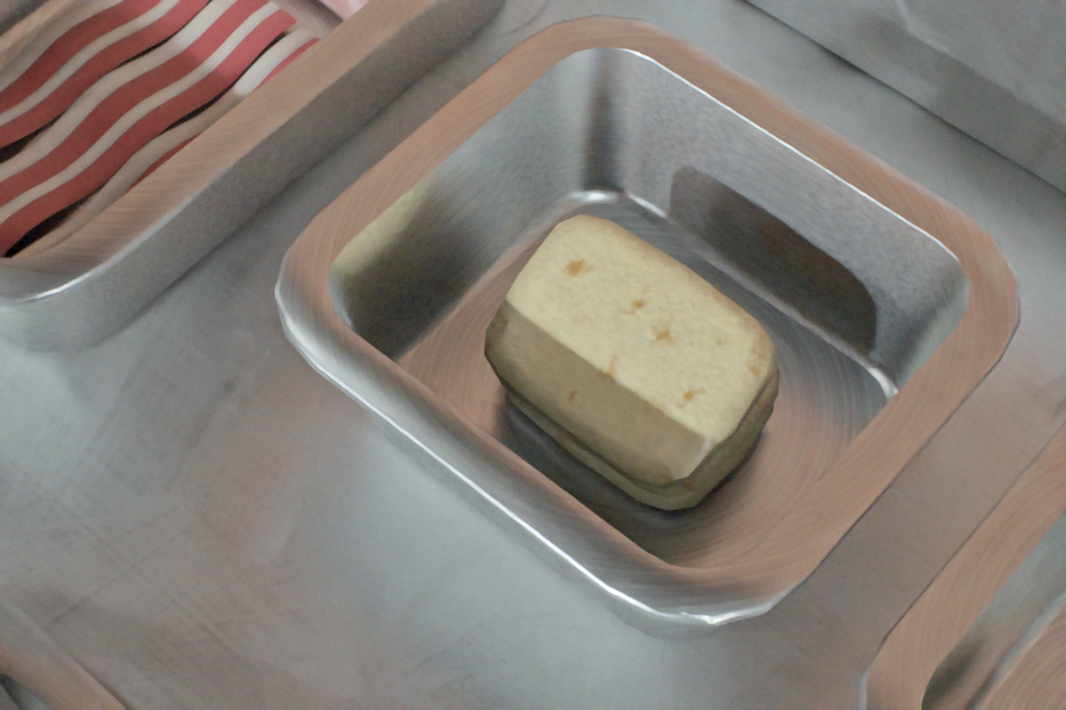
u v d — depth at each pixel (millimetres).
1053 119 608
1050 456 498
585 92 588
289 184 623
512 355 546
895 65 642
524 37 666
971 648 486
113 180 618
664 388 532
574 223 552
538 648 537
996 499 565
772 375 533
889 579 550
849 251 565
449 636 539
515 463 496
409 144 555
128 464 570
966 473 570
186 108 635
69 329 574
